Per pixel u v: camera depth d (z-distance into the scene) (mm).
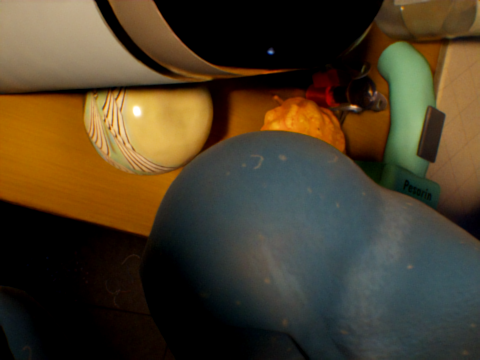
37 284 1367
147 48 215
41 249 1367
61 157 429
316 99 544
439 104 643
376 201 52
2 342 55
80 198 439
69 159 432
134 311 1510
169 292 50
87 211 442
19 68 292
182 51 207
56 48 253
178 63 216
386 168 527
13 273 1335
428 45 645
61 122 427
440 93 643
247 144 51
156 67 226
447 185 659
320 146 52
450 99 652
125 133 391
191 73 223
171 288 50
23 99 411
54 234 1381
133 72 239
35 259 1361
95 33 226
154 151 397
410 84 553
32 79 299
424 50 642
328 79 533
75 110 432
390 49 576
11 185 411
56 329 60
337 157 51
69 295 1411
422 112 543
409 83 553
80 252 1419
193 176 50
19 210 1333
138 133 390
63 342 60
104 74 254
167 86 394
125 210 460
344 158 52
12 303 58
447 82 647
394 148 544
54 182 427
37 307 60
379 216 51
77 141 435
